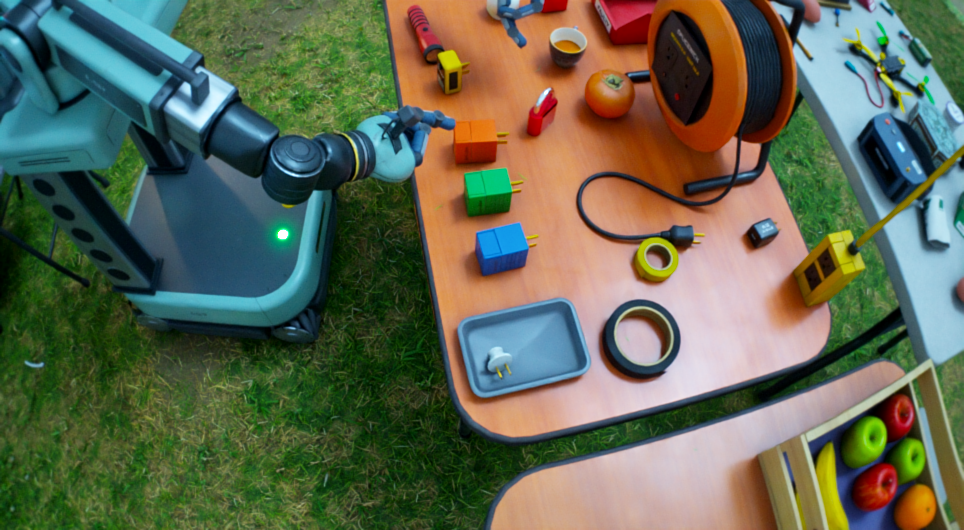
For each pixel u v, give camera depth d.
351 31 2.072
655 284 0.844
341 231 1.700
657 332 0.811
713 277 0.852
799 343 0.808
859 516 0.670
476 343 0.793
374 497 1.376
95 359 1.476
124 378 1.461
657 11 0.850
